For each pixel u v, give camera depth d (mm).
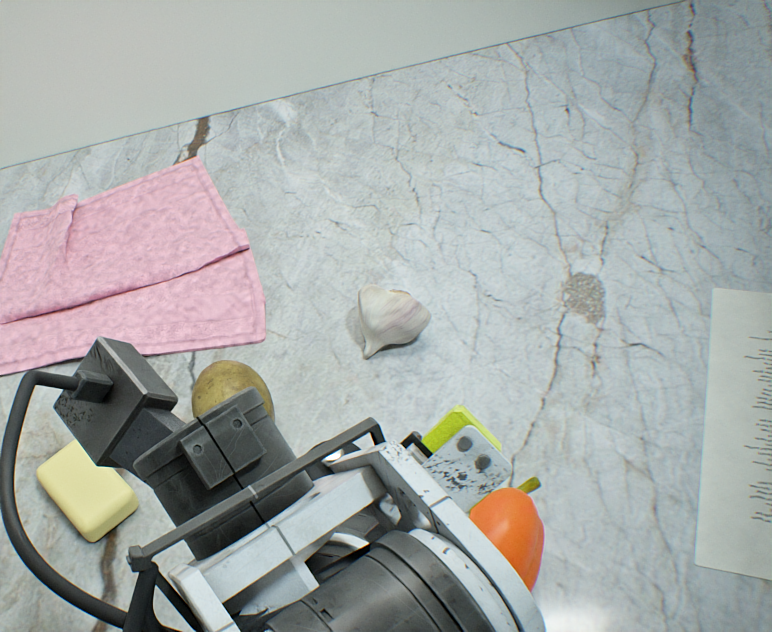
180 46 1056
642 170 898
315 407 821
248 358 875
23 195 1127
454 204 933
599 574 665
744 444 697
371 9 1034
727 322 767
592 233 865
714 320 771
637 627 635
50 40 1039
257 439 318
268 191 1017
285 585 309
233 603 317
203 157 1084
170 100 1111
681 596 640
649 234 847
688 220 845
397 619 244
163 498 340
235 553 288
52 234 1045
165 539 290
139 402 378
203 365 884
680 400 734
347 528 375
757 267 794
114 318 936
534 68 1036
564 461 727
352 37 1060
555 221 885
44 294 971
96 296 962
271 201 1006
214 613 258
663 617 634
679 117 931
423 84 1067
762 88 928
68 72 1072
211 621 257
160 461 330
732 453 694
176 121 1136
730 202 846
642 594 648
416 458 424
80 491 790
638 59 1002
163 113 1125
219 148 1087
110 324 928
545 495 714
